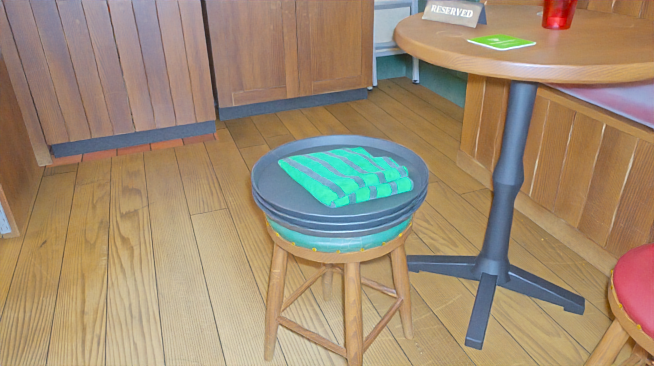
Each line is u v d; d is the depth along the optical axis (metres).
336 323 1.303
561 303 1.311
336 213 0.876
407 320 1.210
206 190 1.950
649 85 1.384
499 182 1.218
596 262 1.466
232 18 2.338
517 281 1.338
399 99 2.831
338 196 0.877
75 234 1.698
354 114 2.639
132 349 1.239
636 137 1.273
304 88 2.618
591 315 1.303
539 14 1.180
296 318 1.323
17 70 1.980
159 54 2.142
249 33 2.397
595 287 1.398
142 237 1.674
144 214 1.803
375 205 0.896
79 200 1.904
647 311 0.714
